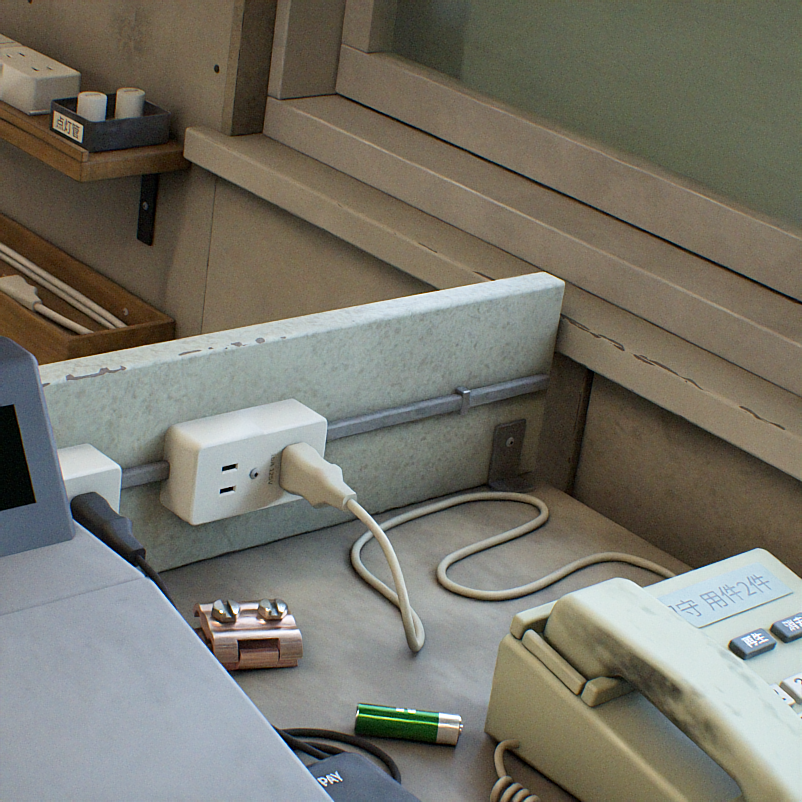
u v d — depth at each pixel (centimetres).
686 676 88.4
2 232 172.4
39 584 70.2
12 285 162.9
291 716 96.9
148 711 66.4
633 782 89.5
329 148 142.9
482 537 116.6
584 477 125.3
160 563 107.6
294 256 143.2
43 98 153.1
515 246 130.4
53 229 167.2
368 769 83.8
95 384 99.9
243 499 105.9
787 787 84.6
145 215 155.9
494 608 109.1
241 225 147.3
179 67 149.8
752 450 112.0
